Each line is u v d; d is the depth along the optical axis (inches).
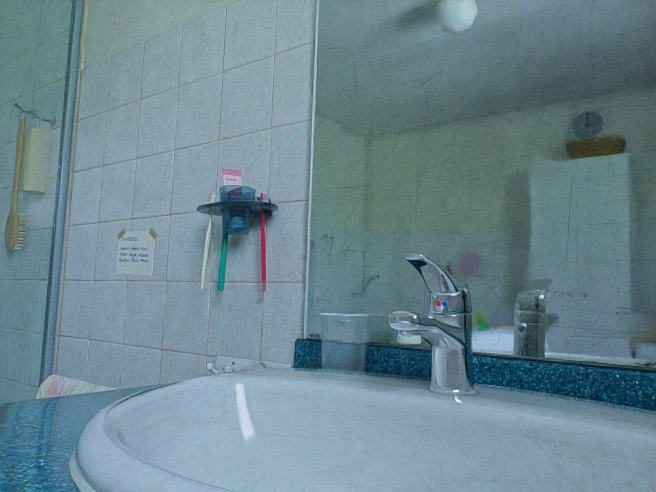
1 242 68.98
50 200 62.13
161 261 48.27
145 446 19.95
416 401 22.44
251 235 41.70
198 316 44.49
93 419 16.21
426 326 20.68
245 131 43.32
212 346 43.11
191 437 23.36
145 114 52.18
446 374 23.08
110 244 53.58
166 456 21.62
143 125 52.19
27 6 71.55
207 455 23.50
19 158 65.02
